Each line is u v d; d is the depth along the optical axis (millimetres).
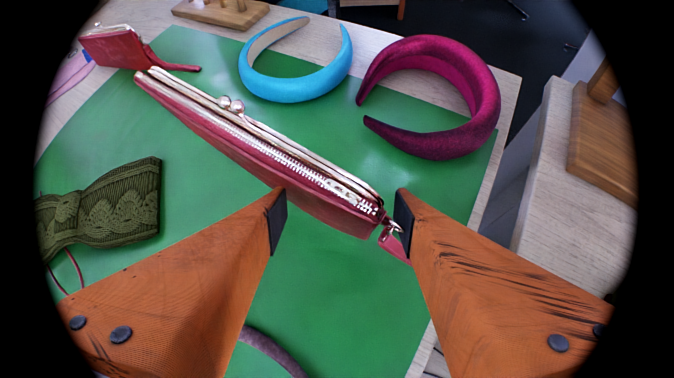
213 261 69
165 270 65
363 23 1869
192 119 121
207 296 58
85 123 336
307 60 356
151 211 253
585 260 217
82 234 242
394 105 310
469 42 1725
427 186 260
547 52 1668
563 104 302
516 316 50
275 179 127
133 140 312
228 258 72
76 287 231
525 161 408
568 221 236
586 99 279
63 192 284
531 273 64
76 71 396
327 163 104
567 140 277
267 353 189
